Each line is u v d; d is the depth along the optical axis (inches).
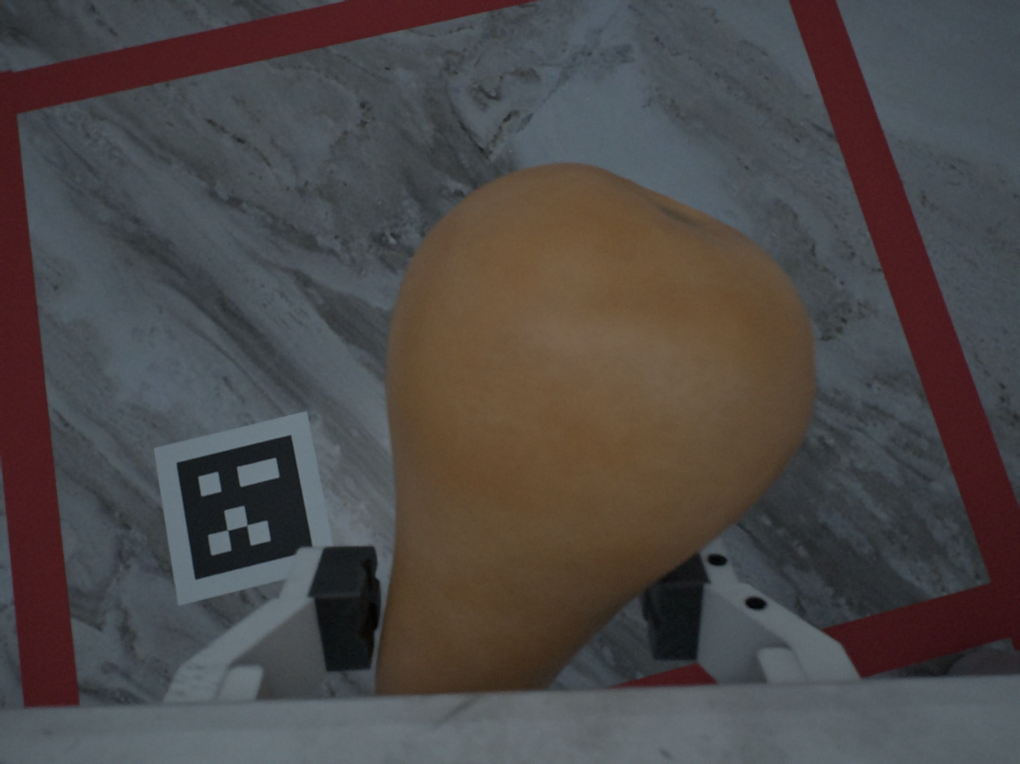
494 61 20.90
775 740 3.78
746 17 21.12
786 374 4.08
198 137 20.51
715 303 3.90
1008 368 19.18
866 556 18.31
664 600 5.46
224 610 18.15
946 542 18.37
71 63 20.95
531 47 20.98
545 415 3.81
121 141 20.50
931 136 20.40
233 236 19.96
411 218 20.03
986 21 21.05
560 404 3.78
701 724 3.88
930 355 19.24
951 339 19.32
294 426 18.98
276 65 20.91
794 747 3.74
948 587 18.17
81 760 3.79
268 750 3.81
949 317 19.43
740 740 3.79
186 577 18.30
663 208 4.65
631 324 3.77
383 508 18.59
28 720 4.05
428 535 4.64
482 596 4.65
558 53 20.94
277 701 4.15
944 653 17.87
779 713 3.92
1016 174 20.18
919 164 20.25
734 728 3.85
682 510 4.03
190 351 19.38
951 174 20.19
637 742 3.79
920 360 19.22
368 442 18.91
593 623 4.91
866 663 17.84
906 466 18.72
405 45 21.01
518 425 3.87
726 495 4.09
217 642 4.96
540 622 4.72
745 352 3.86
